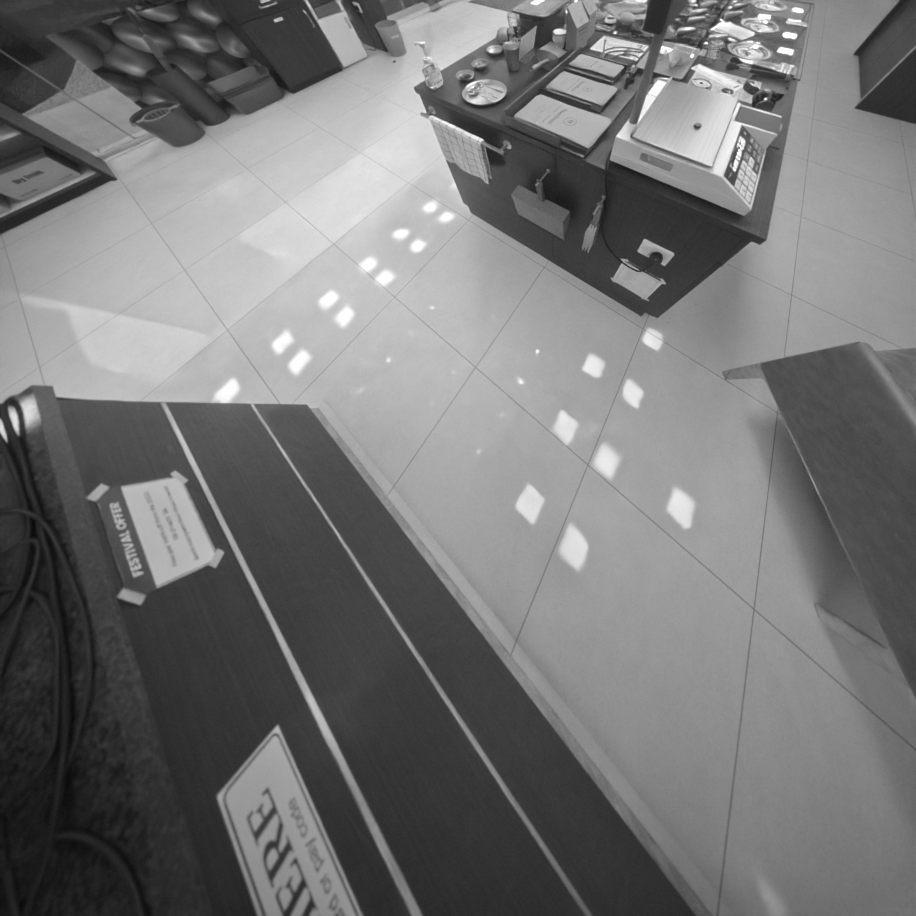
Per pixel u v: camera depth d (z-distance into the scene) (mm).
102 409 625
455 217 1855
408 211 1894
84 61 2038
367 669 567
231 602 509
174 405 755
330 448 1055
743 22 1492
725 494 1052
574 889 508
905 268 1570
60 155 2042
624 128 814
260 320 1480
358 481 1011
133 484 551
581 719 791
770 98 960
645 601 910
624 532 1001
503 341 1390
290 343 1408
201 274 1648
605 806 669
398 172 2120
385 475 1106
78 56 2013
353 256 1697
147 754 330
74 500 461
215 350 1396
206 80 2541
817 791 724
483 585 937
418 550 949
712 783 734
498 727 649
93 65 2072
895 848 682
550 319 1449
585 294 1523
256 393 1282
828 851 682
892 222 1753
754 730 775
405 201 1947
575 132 920
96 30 2033
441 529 1015
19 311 1540
